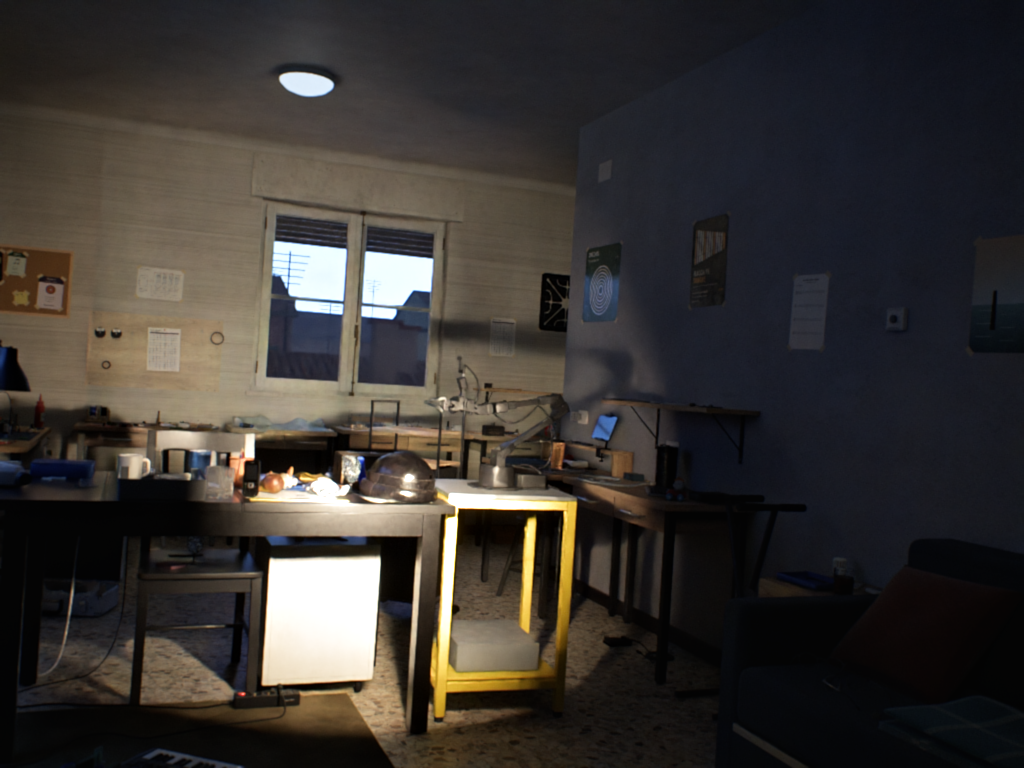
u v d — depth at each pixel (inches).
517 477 141.99
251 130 256.46
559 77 196.26
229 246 264.98
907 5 134.19
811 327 149.01
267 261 269.89
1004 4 118.83
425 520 124.90
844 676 104.67
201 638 163.29
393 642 168.34
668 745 127.42
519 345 297.28
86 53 200.22
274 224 270.44
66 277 249.68
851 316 140.87
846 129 144.36
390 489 125.10
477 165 280.91
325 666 137.24
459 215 287.47
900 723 87.92
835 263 144.81
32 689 133.29
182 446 148.96
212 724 123.11
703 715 140.27
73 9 175.27
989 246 118.67
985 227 119.44
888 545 131.30
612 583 197.66
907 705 95.85
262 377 269.97
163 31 183.91
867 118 140.28
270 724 124.52
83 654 150.40
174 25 180.25
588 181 227.38
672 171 191.36
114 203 254.02
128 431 237.32
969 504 119.13
